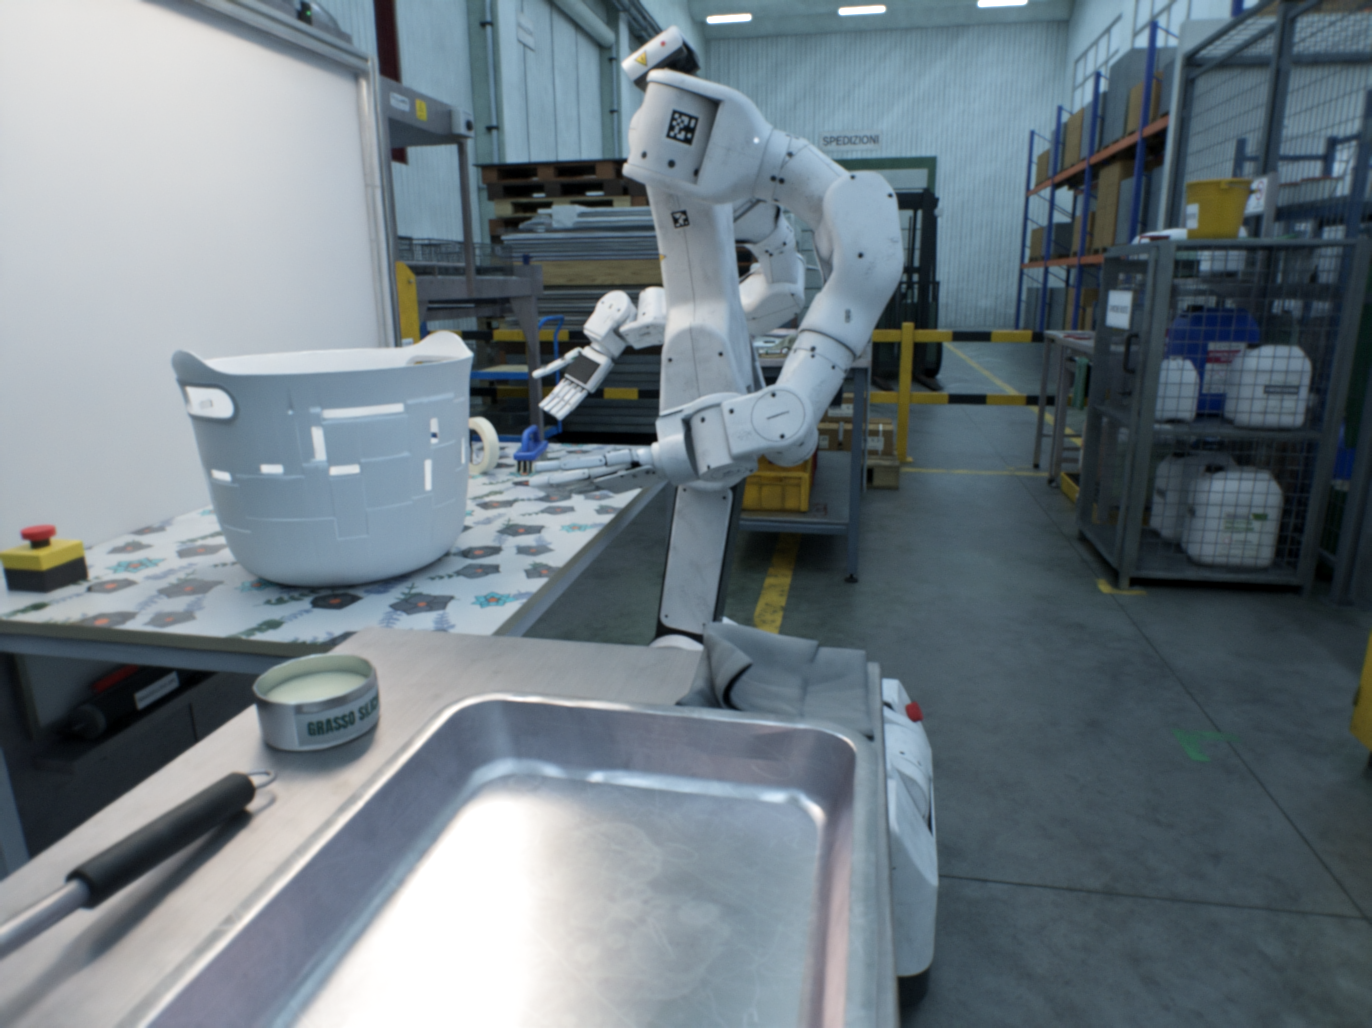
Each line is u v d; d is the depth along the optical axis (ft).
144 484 4.707
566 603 10.680
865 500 15.568
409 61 30.567
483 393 20.421
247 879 1.467
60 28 4.063
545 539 4.435
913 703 5.536
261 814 1.650
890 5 64.593
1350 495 10.054
